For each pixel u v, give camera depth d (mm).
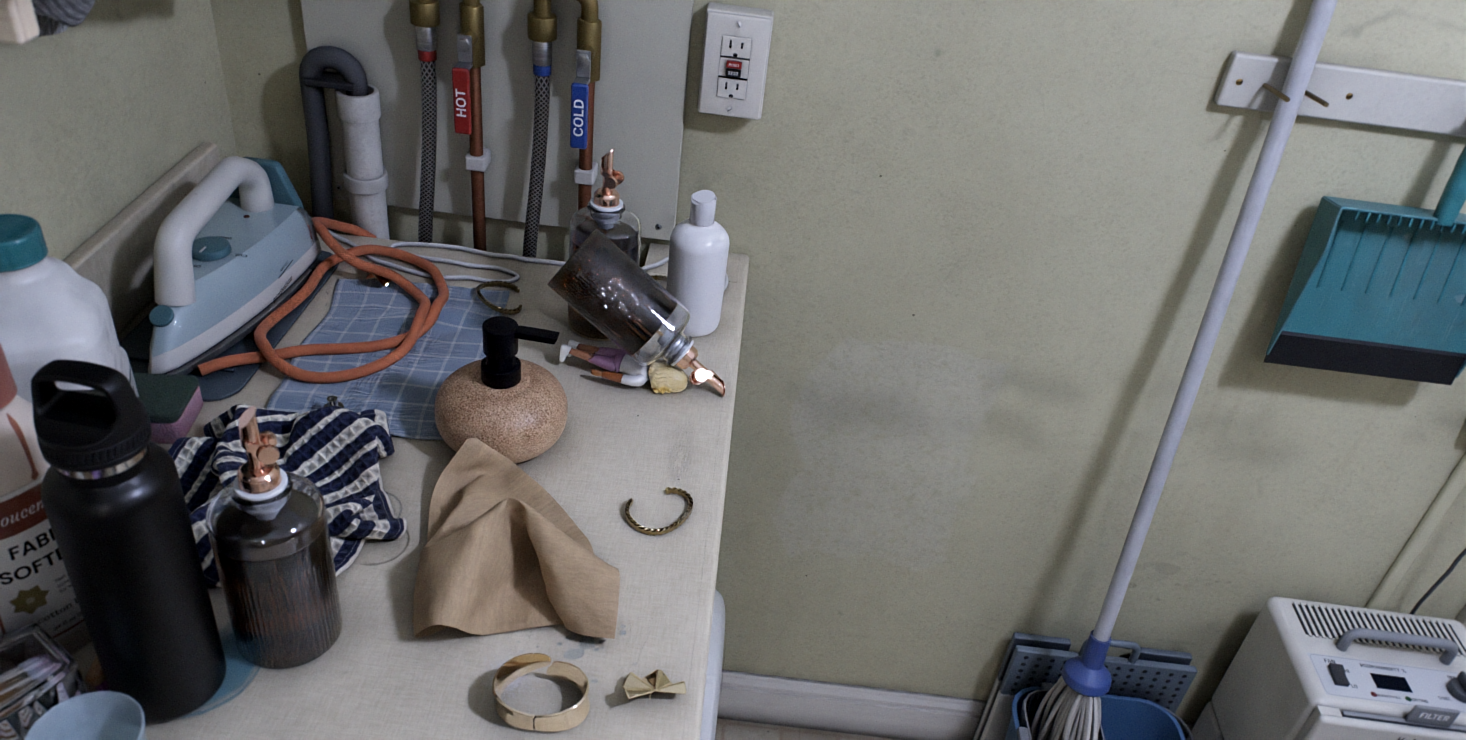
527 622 844
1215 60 1204
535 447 977
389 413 1038
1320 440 1499
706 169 1314
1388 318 1326
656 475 1009
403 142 1299
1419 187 1278
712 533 954
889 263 1375
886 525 1636
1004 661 1754
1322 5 1127
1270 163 1205
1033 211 1323
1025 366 1455
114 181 1084
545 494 940
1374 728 1432
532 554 892
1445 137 1241
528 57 1230
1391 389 1444
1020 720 1675
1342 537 1600
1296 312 1326
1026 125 1260
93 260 1033
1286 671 1531
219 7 1231
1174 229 1326
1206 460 1531
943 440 1536
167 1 1140
